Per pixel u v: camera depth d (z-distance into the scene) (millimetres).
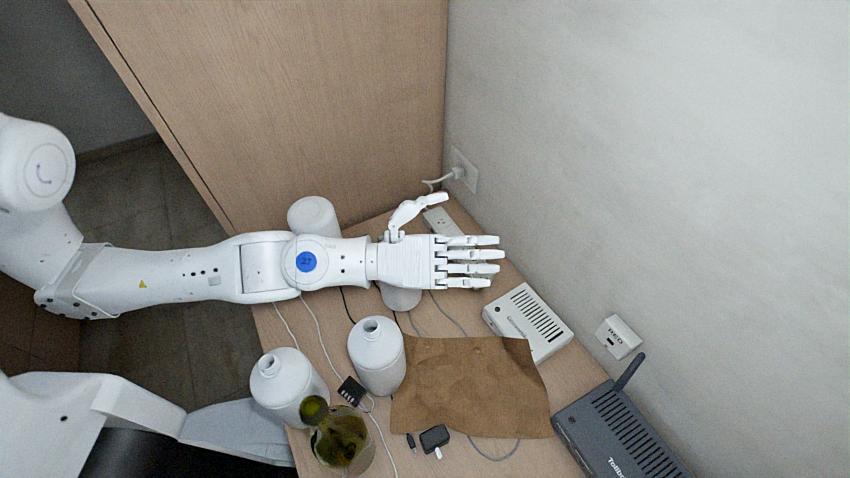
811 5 295
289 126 728
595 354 743
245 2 556
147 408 523
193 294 518
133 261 527
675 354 559
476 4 649
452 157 950
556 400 701
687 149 424
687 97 403
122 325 1626
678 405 595
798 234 362
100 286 513
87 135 2247
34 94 1999
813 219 347
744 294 431
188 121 631
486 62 687
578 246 660
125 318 1647
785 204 362
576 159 583
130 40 521
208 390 1442
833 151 316
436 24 732
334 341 785
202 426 1015
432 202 495
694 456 608
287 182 817
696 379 542
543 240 749
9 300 1252
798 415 431
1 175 335
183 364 1509
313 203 730
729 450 540
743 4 331
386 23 682
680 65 396
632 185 509
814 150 327
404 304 789
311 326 808
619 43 447
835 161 318
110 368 1505
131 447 520
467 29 699
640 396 670
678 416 605
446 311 824
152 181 2223
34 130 356
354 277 494
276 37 609
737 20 339
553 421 654
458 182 994
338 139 805
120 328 1617
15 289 1296
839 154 314
